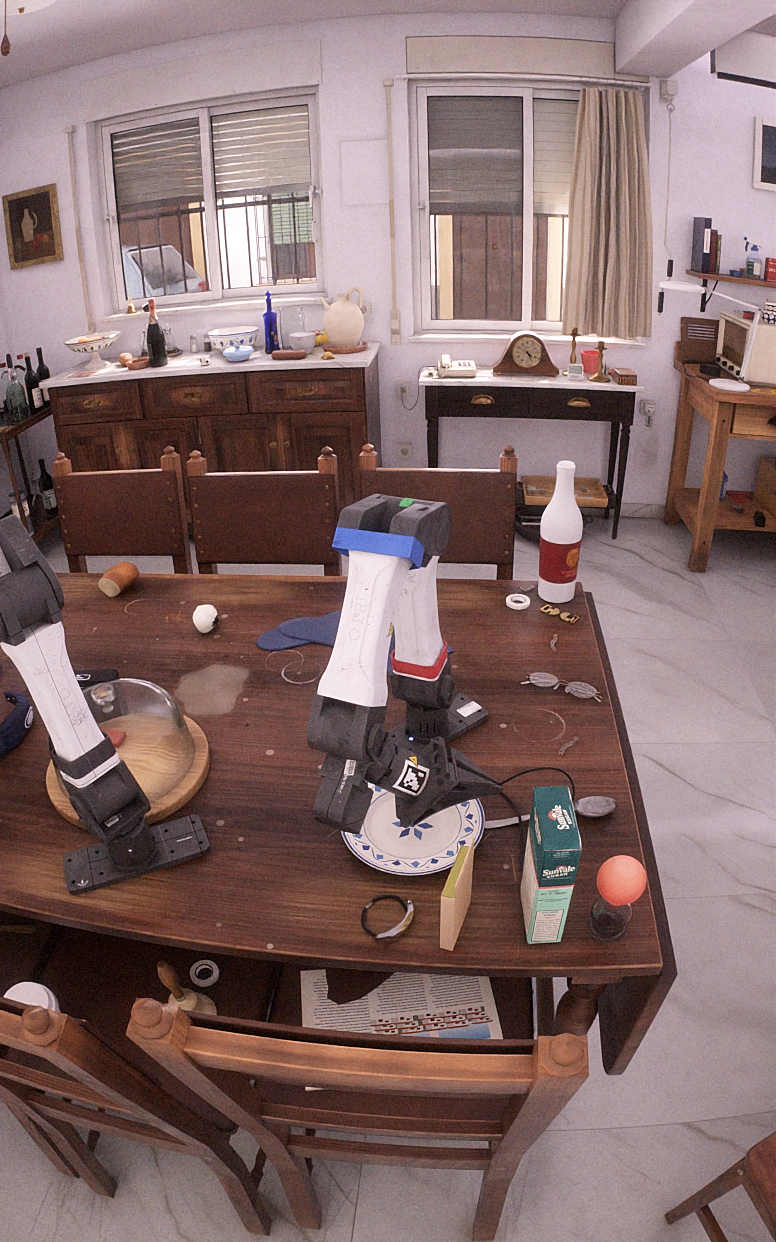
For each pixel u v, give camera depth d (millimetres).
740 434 2721
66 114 2709
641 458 3450
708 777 1980
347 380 2927
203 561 1692
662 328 3096
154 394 3017
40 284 3192
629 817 911
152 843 852
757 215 2743
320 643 1298
